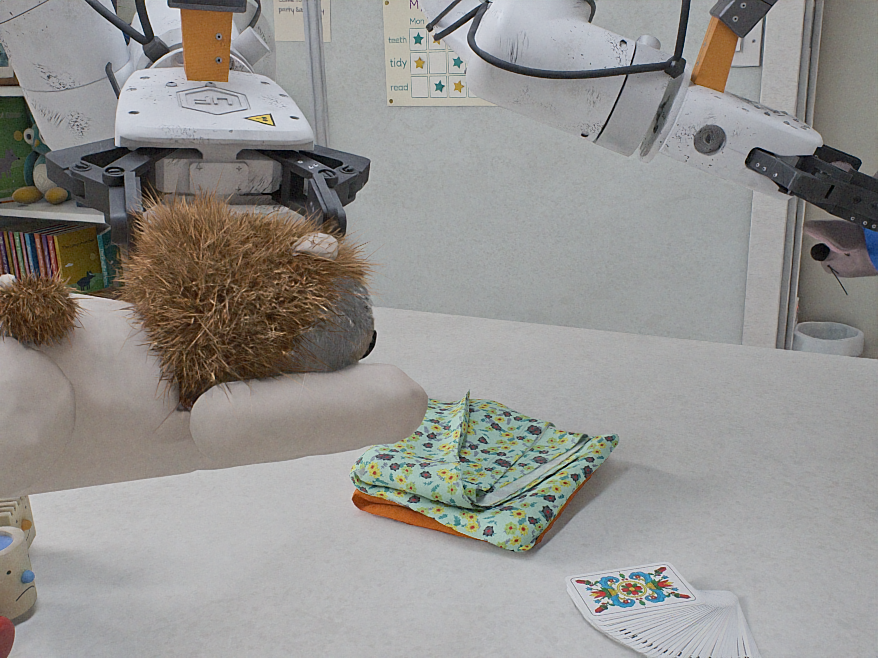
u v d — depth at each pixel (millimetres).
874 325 2753
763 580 648
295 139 467
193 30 493
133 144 449
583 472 754
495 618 615
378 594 647
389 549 705
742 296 1722
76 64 576
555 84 608
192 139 449
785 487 782
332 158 499
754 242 1671
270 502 785
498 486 745
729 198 1682
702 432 897
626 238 1791
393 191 1995
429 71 1873
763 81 1587
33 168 2236
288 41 2007
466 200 1922
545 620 611
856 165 681
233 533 736
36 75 578
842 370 1051
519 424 847
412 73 1891
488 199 1899
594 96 608
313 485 813
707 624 594
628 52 609
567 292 1879
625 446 871
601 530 722
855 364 1069
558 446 811
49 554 713
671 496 773
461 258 1967
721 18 594
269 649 591
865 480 789
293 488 809
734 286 1723
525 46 602
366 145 1993
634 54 613
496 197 1890
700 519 734
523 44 601
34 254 2307
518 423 848
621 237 1794
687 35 1635
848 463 822
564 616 615
